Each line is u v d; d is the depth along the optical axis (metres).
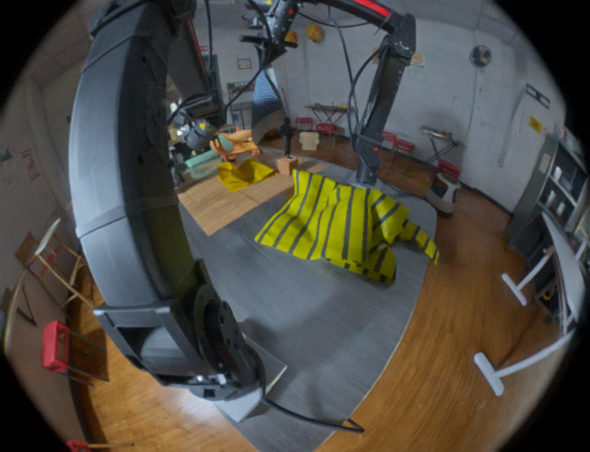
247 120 3.555
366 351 0.162
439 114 1.743
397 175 2.122
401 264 0.249
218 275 0.262
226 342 0.078
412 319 0.765
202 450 0.286
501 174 1.232
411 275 0.230
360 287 0.230
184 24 0.077
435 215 0.334
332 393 0.130
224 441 0.356
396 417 0.376
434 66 1.258
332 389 0.134
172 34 0.059
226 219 0.366
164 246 0.067
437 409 0.309
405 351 0.638
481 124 1.145
